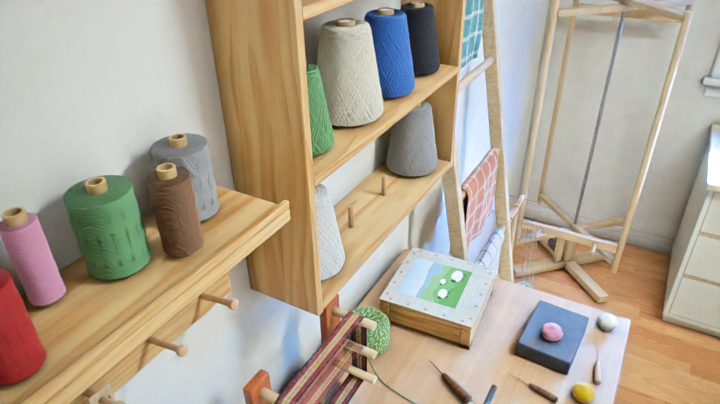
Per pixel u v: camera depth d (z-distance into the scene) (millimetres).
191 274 613
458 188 1487
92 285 618
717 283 2215
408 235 1676
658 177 2721
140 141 699
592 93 2693
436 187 1797
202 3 732
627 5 2104
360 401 1167
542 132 2915
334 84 916
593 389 1149
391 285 1370
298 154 779
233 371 1019
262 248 925
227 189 796
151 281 622
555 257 2740
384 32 1005
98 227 579
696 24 2344
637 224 2887
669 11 1900
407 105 1046
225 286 903
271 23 695
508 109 2404
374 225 1134
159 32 683
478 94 1950
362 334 1104
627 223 2285
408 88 1065
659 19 2266
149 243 685
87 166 641
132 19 645
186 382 905
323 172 827
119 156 677
